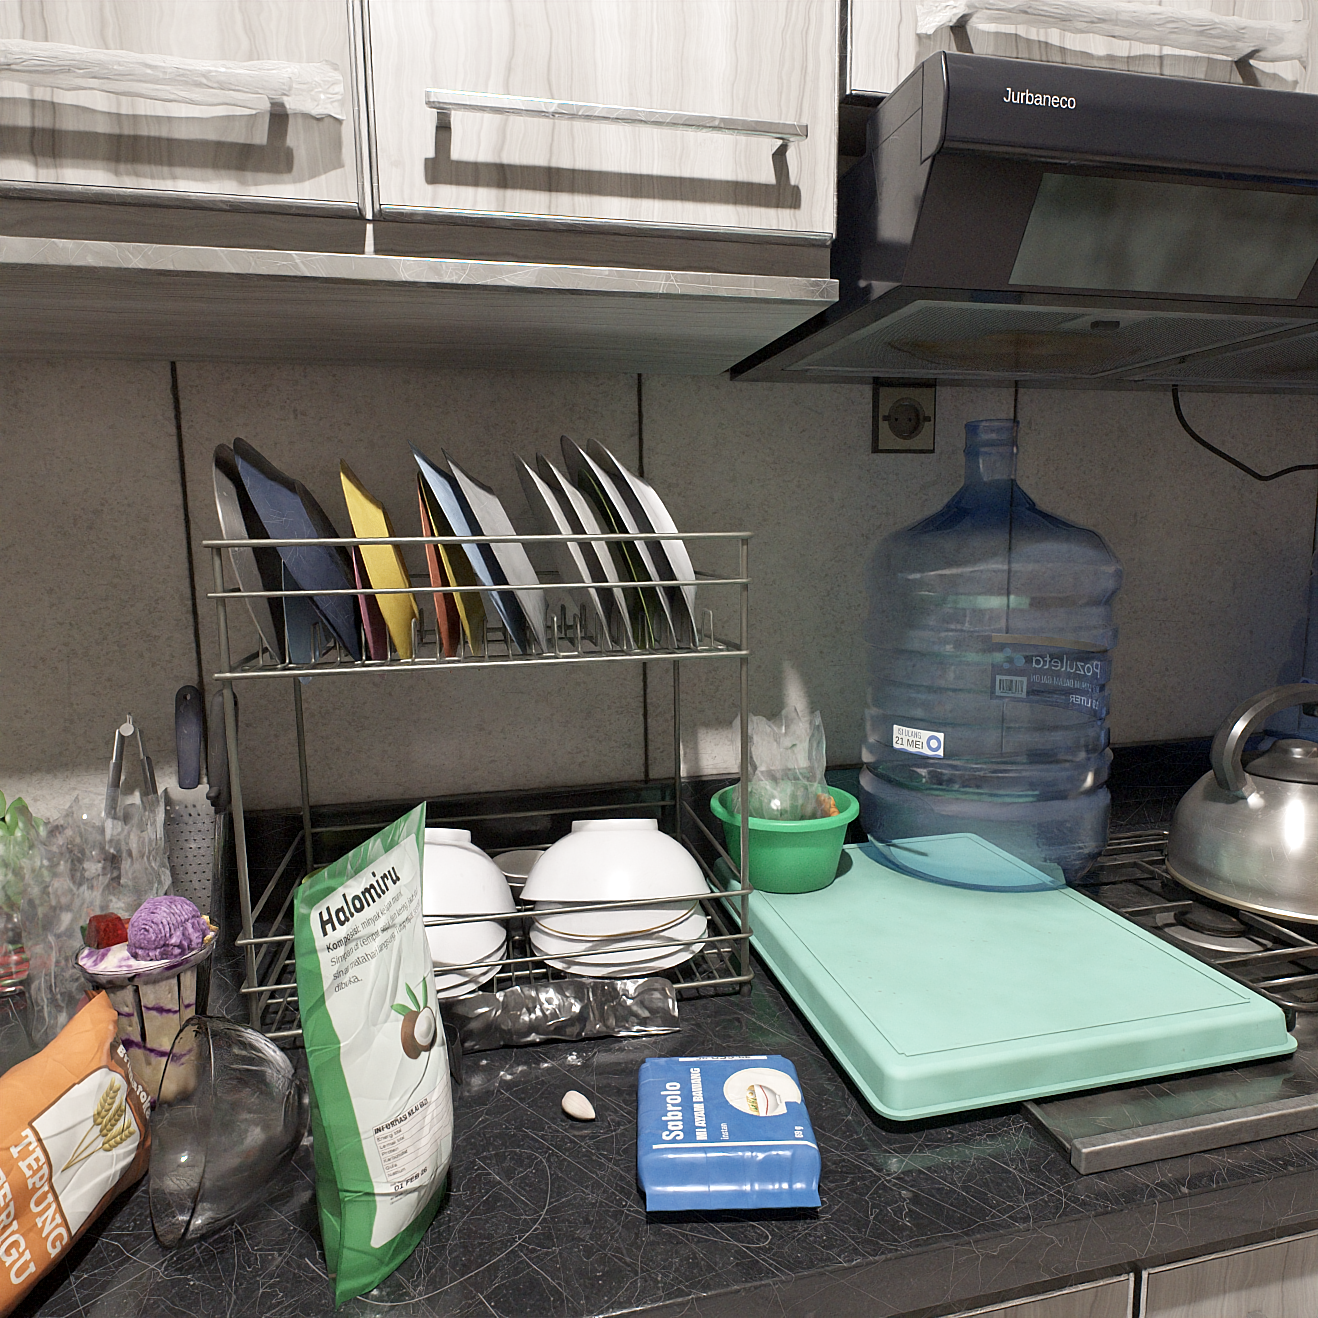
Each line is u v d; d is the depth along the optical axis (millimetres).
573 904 813
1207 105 637
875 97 711
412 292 684
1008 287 676
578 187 669
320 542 680
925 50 715
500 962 754
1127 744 1251
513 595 800
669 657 748
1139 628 1246
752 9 680
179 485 949
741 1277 504
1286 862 853
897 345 882
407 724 1036
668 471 1066
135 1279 509
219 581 674
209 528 962
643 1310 485
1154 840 1176
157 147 604
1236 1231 576
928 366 997
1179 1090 655
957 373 1033
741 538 749
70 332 796
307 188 628
